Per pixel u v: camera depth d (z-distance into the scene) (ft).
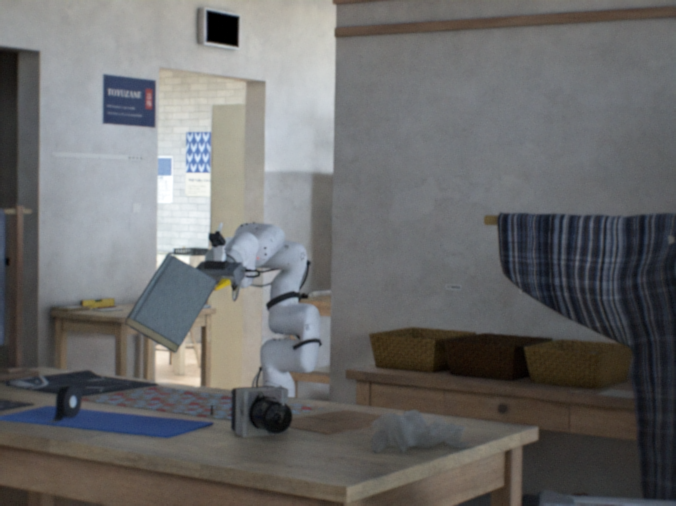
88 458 10.141
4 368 13.579
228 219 27.733
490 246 17.512
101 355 22.387
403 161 18.209
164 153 42.321
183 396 12.594
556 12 16.909
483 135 17.525
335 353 18.910
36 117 21.060
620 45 16.451
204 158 41.422
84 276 21.980
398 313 18.317
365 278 18.598
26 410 11.584
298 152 26.907
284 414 10.436
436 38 17.875
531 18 17.058
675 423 8.942
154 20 23.163
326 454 9.933
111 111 22.352
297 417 11.550
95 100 22.034
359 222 18.628
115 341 20.589
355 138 18.628
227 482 9.404
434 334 17.750
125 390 12.934
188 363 35.454
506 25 17.256
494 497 11.219
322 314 26.216
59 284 21.514
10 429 10.733
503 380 16.021
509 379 15.990
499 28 17.355
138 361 23.160
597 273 9.380
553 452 17.093
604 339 16.669
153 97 23.211
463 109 17.678
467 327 17.732
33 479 10.662
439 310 17.960
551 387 15.501
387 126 18.335
